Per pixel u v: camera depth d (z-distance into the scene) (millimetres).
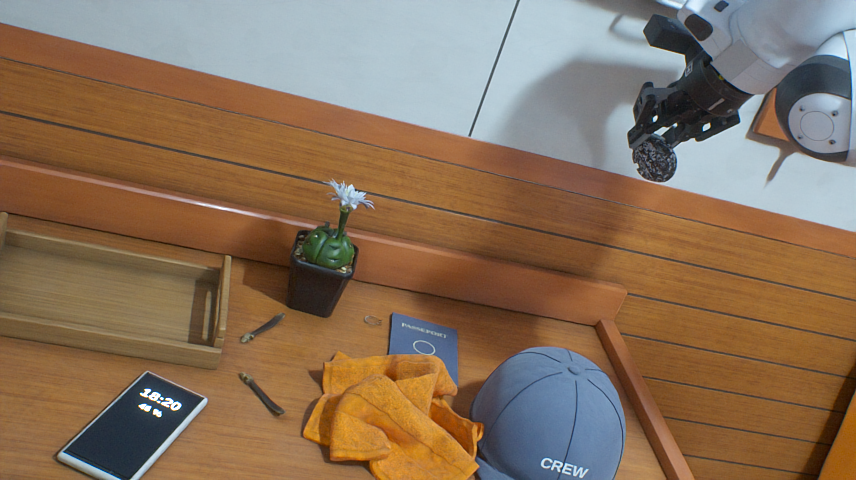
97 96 1142
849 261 1437
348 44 1156
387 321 1242
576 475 1017
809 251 1416
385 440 1000
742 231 1379
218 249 1244
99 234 1203
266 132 1196
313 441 1002
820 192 1366
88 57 1116
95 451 881
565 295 1363
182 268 1163
